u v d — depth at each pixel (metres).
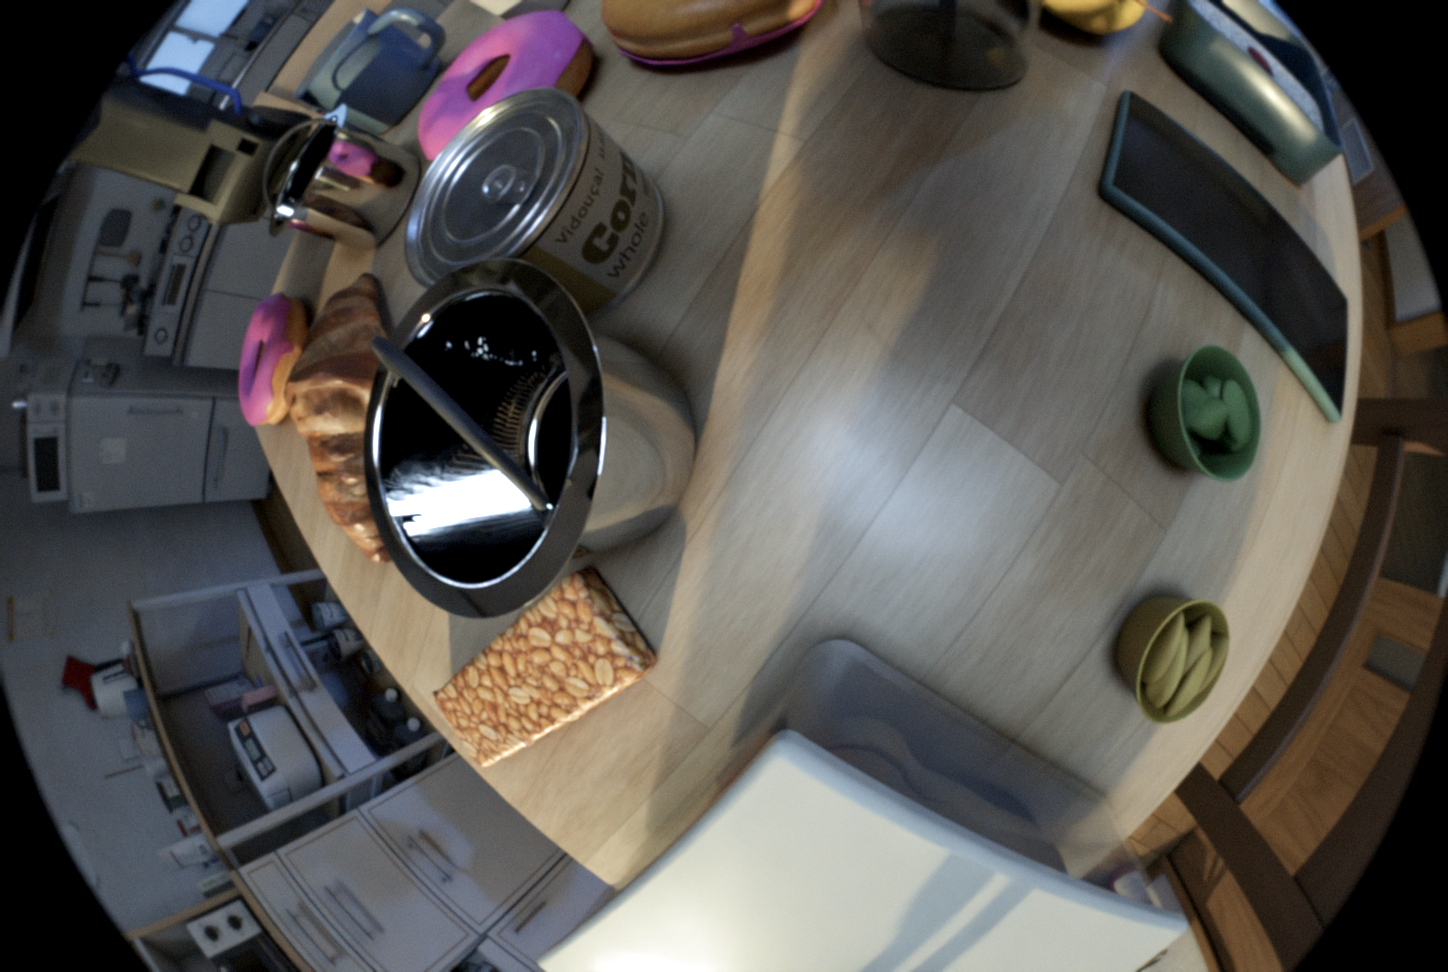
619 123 0.160
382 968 0.394
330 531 0.234
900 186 0.130
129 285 0.620
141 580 0.774
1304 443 0.081
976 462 0.131
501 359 0.141
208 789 0.566
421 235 0.127
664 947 0.084
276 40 0.430
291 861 0.460
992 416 0.128
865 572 0.142
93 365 0.496
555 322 0.090
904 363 0.135
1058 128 0.108
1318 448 0.078
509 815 0.968
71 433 0.395
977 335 0.128
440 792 0.900
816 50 0.132
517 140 0.113
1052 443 0.123
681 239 0.154
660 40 0.128
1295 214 0.063
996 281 0.124
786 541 0.149
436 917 0.590
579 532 0.090
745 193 0.146
